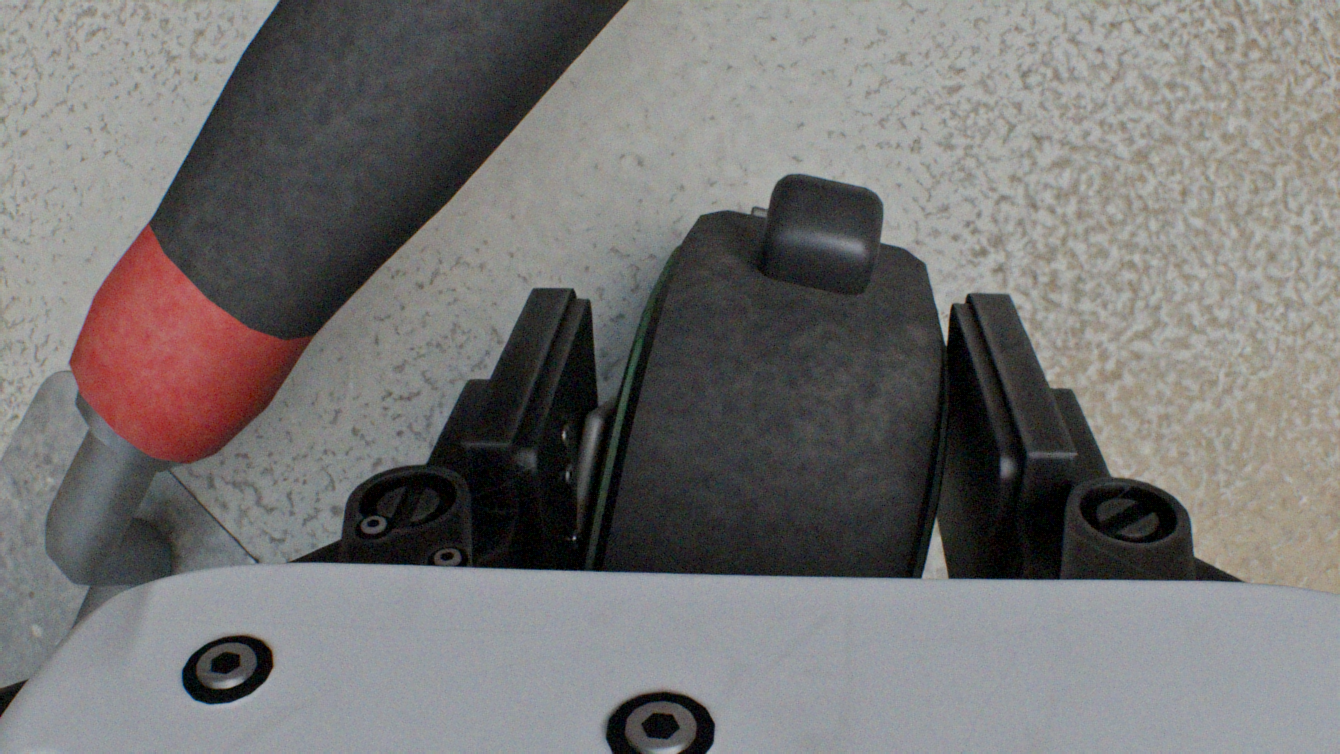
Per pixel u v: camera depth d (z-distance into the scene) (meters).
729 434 0.121
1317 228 0.182
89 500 0.147
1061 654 0.062
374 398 0.195
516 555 0.109
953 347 0.135
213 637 0.065
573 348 0.129
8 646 0.201
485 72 0.121
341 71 0.118
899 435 0.121
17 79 0.197
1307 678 0.058
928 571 0.190
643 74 0.189
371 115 0.120
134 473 0.146
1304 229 0.183
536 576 0.070
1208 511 0.187
